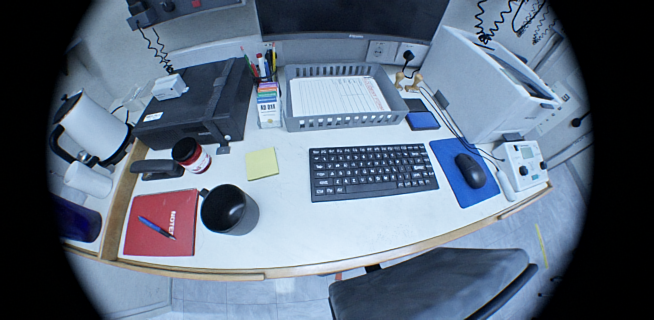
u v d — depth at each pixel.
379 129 0.458
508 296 0.144
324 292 0.790
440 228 0.315
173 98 0.374
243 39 0.469
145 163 0.311
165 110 0.349
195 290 0.733
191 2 0.298
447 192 0.360
